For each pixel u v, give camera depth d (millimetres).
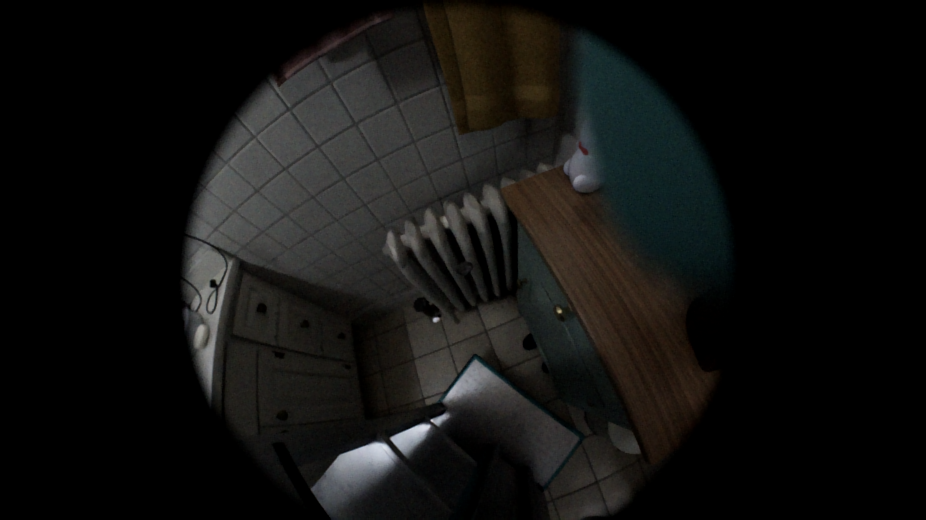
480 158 619
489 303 1146
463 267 681
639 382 217
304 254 688
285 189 482
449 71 336
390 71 358
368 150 492
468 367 898
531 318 827
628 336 243
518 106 432
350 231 686
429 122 484
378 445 384
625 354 236
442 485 523
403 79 381
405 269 622
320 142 428
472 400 836
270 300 684
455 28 266
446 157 583
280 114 338
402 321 1223
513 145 610
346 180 536
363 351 1200
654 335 234
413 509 315
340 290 932
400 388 1062
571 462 746
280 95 308
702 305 196
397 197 643
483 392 840
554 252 318
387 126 459
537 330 800
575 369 494
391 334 1205
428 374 1062
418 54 345
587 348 354
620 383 224
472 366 896
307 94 332
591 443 758
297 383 656
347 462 378
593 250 303
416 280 670
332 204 579
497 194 581
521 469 681
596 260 296
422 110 453
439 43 288
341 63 311
